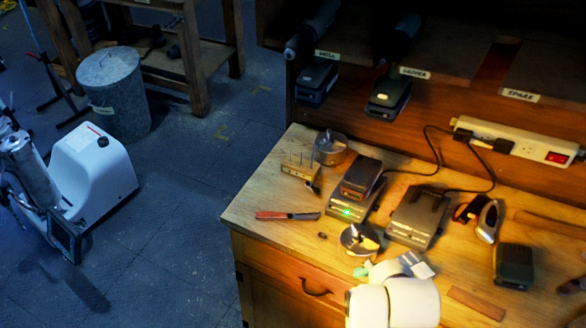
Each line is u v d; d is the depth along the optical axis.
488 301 1.039
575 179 1.060
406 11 0.942
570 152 0.994
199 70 2.760
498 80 1.015
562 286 1.012
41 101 3.632
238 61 3.077
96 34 3.561
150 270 2.417
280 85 3.052
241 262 1.518
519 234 1.115
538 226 1.108
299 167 1.371
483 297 1.047
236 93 3.110
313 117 1.451
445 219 1.190
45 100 3.627
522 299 1.022
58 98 3.575
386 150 1.374
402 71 0.918
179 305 2.252
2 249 2.767
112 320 2.292
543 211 1.135
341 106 1.350
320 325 1.492
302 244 1.252
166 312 2.246
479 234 1.119
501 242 1.082
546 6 0.859
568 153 0.999
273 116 2.889
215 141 2.879
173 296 2.290
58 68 3.697
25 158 2.181
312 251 1.231
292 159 1.396
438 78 0.881
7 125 2.260
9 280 2.608
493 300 1.037
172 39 3.242
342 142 1.346
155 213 2.643
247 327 1.914
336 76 1.182
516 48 0.945
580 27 0.848
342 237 1.171
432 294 0.680
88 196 2.531
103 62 2.754
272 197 1.372
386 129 1.307
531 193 1.176
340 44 0.998
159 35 3.160
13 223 2.878
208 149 2.851
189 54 2.653
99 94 2.731
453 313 1.043
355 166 1.225
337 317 1.367
